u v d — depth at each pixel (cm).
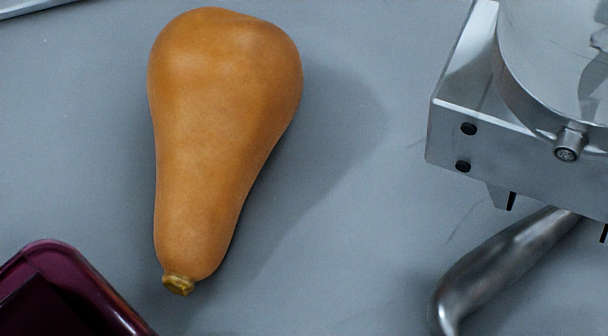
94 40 66.8
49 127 64.8
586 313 61.8
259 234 62.9
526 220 61.7
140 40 66.8
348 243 62.9
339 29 67.3
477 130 52.4
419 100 65.8
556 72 45.6
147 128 64.9
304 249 62.7
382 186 64.0
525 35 45.5
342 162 64.5
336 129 65.1
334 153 64.6
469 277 59.8
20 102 65.3
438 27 67.5
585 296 62.1
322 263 62.4
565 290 62.2
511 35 46.7
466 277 59.8
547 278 62.4
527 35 45.4
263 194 63.7
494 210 63.7
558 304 61.9
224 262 62.4
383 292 62.0
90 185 63.7
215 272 62.2
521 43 46.1
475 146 53.4
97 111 65.2
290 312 61.5
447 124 52.9
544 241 61.3
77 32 66.9
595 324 61.6
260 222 63.2
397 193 63.9
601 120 46.7
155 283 61.9
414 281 62.2
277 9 67.7
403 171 64.3
